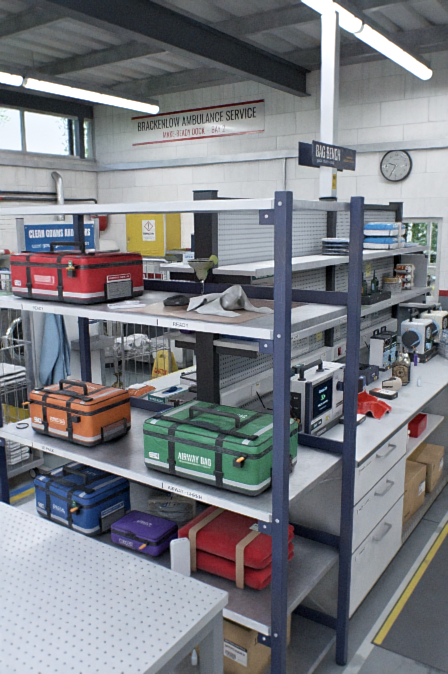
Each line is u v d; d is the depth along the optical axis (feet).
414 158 18.030
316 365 8.752
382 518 9.217
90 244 15.328
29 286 8.012
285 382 5.804
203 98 21.938
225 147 21.743
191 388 9.430
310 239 11.337
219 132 21.767
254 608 6.723
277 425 5.913
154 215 22.853
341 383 9.072
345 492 7.644
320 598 8.400
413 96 17.751
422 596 9.577
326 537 8.014
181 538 7.299
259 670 7.308
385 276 15.011
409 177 18.207
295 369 8.769
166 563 7.632
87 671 4.182
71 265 7.391
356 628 8.868
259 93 20.618
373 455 8.542
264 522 6.205
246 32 15.676
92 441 7.922
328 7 10.865
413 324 12.870
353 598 8.467
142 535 7.802
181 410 7.534
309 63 18.485
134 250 23.738
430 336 13.182
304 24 14.724
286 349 5.753
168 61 19.884
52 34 16.781
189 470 6.859
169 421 7.129
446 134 17.401
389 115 18.243
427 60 17.360
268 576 7.119
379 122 18.450
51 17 14.548
